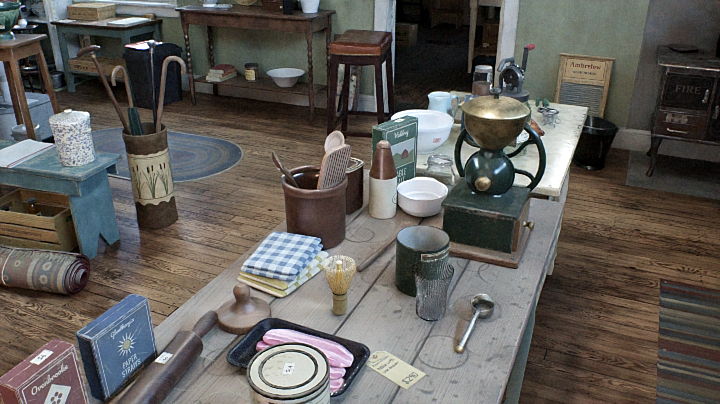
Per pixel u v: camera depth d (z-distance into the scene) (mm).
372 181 1489
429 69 6232
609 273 2760
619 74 4027
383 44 3675
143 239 3036
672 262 2845
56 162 2746
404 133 1576
